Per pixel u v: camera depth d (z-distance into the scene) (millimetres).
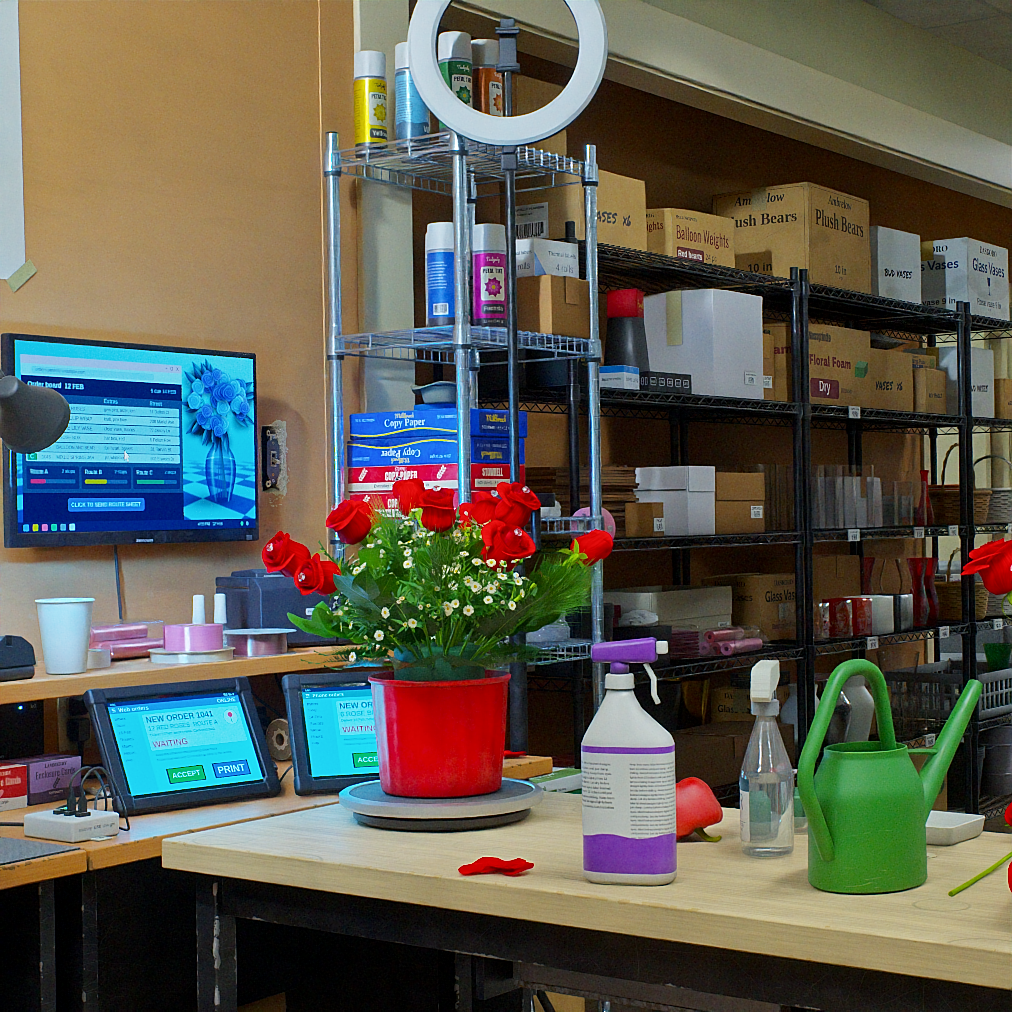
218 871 2369
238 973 3348
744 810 2234
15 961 2378
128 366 3167
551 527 4686
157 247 3306
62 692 2694
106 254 3211
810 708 5535
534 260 3664
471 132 3337
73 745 3129
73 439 3069
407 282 3835
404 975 3326
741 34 5010
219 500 3335
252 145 3502
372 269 3747
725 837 2376
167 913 3213
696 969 1997
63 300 3134
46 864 2308
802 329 5540
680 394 4950
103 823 2447
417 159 3650
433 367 4818
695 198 6014
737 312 5254
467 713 2479
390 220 3794
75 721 3110
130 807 2608
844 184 6877
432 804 2429
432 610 2360
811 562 5539
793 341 5493
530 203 4786
